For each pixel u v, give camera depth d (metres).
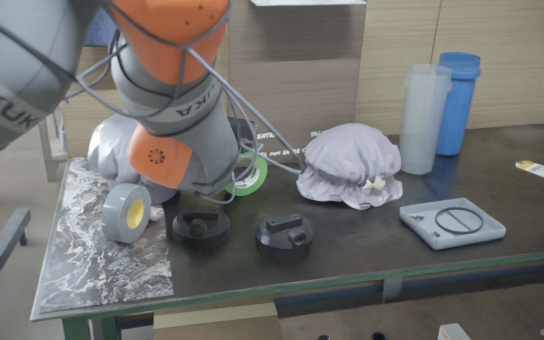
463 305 1.928
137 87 0.658
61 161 3.085
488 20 1.593
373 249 1.099
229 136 0.836
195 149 0.792
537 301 1.965
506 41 1.637
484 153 1.555
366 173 1.223
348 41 1.349
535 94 1.744
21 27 0.520
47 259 1.040
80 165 1.405
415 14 1.530
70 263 1.028
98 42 1.265
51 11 0.543
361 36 1.352
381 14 1.505
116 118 1.228
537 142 1.640
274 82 1.347
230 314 1.446
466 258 1.084
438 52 1.598
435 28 1.563
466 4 1.555
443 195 1.319
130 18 0.528
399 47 1.561
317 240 1.122
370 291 2.046
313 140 1.324
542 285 2.049
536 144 1.626
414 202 1.282
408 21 1.534
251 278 1.001
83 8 0.585
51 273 1.000
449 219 1.211
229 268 1.027
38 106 0.551
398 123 1.668
